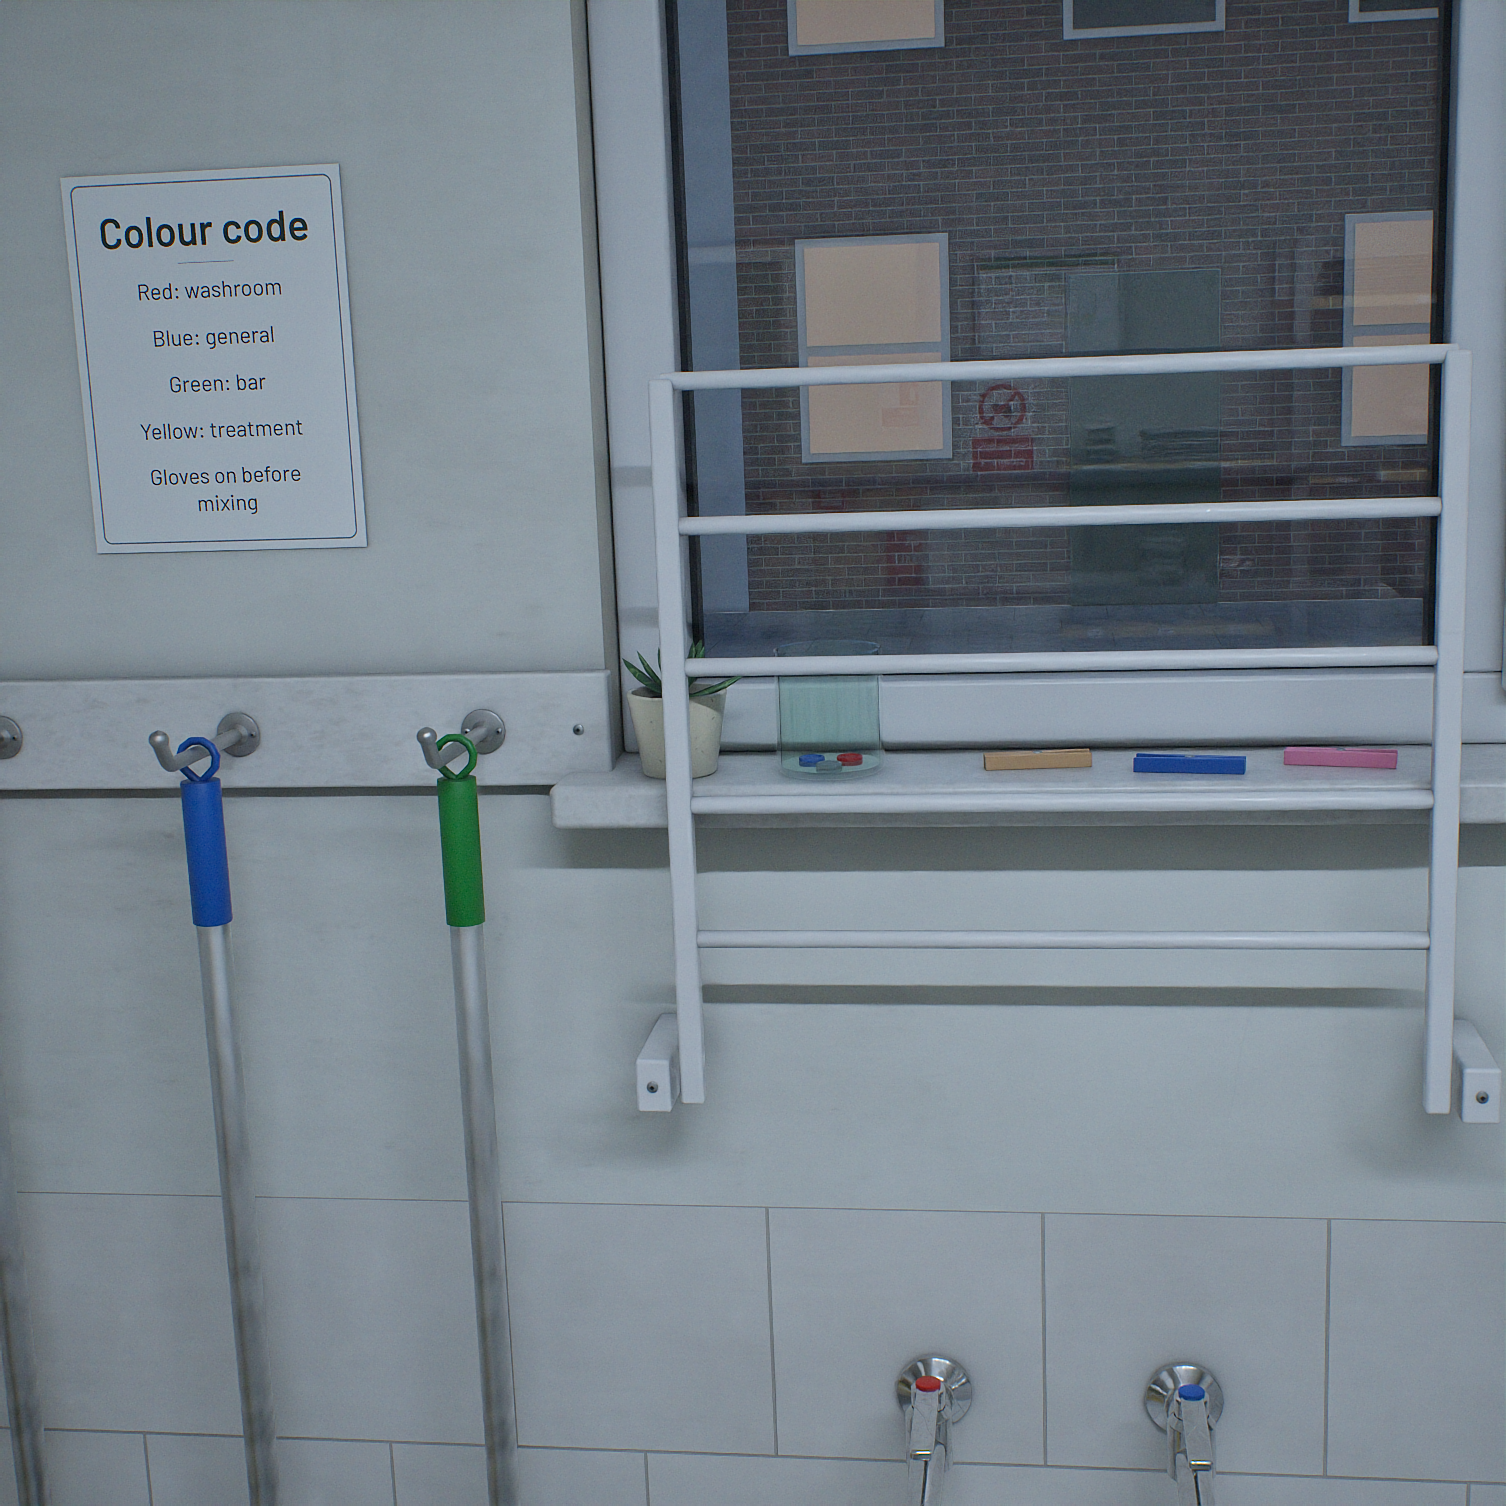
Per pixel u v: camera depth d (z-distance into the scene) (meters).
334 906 1.536
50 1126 1.604
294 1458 1.632
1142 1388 1.524
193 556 1.497
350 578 1.484
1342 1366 1.500
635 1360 1.575
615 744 1.506
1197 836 1.438
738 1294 1.553
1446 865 1.320
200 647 1.510
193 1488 1.650
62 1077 1.594
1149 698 1.468
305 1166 1.581
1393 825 1.418
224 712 1.498
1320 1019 1.452
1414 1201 1.468
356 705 1.483
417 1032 1.547
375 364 1.451
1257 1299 1.498
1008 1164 1.504
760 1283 1.549
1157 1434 1.529
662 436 1.334
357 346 1.450
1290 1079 1.463
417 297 1.438
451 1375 1.599
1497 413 1.399
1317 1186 1.476
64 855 1.557
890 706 1.495
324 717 1.489
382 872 1.525
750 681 1.517
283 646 1.501
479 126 1.409
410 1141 1.565
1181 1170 1.487
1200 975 1.457
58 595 1.517
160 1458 1.649
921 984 1.486
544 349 1.433
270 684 1.489
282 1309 1.608
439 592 1.477
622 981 1.516
